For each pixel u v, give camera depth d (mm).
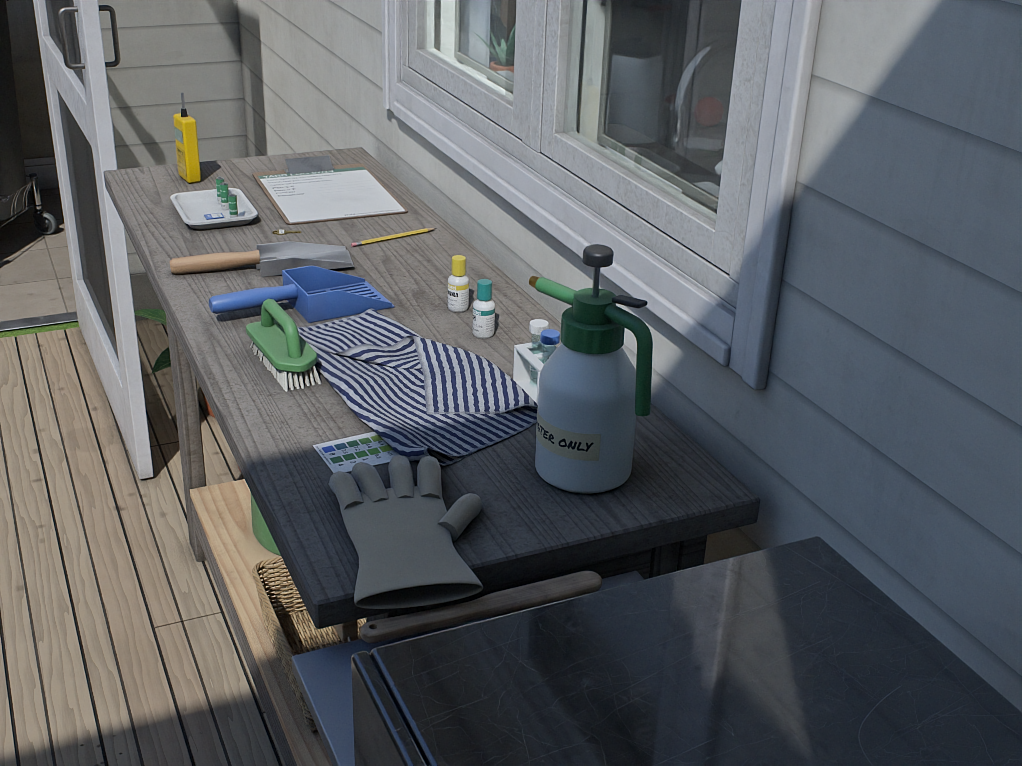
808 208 1320
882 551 1299
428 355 1707
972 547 1174
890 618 986
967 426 1154
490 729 859
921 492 1228
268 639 2261
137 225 2174
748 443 1502
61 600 2657
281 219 2225
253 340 1706
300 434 1536
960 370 1150
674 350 1629
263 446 1507
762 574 1033
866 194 1231
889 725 876
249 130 3782
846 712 887
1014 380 1091
